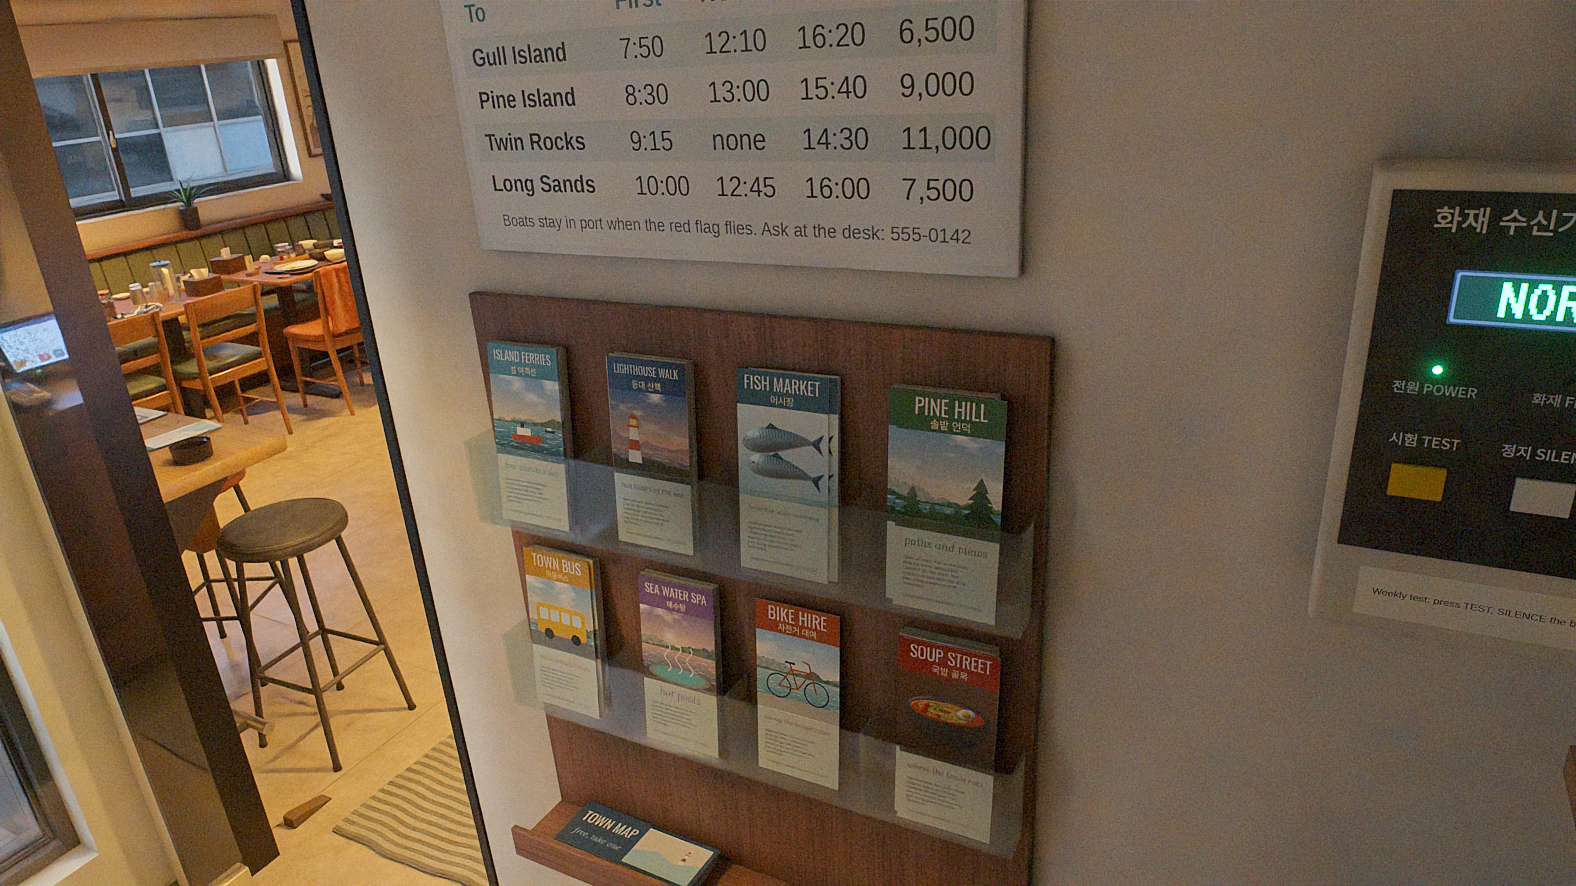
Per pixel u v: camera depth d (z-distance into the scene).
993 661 0.975
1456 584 0.721
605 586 1.223
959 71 0.809
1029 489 0.914
